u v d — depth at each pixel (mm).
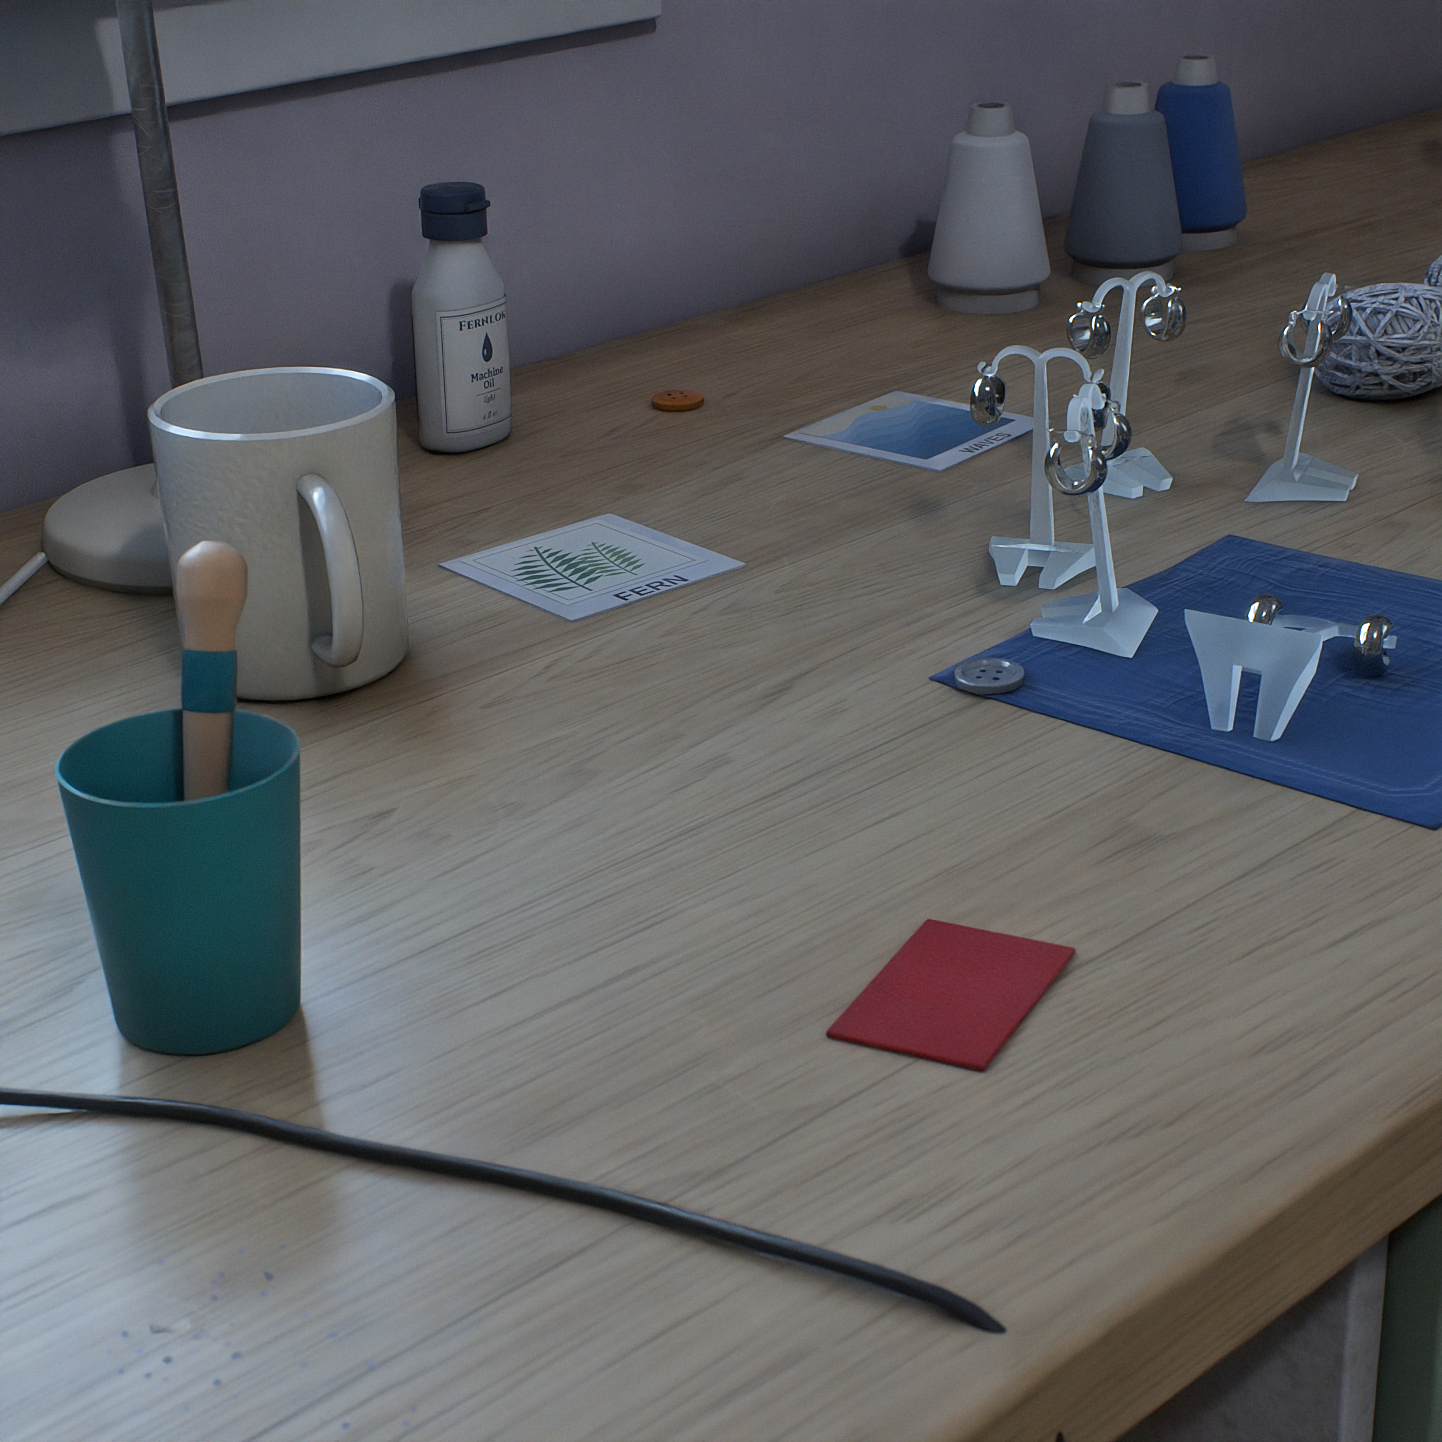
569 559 1032
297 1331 586
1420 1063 675
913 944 737
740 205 1372
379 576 911
